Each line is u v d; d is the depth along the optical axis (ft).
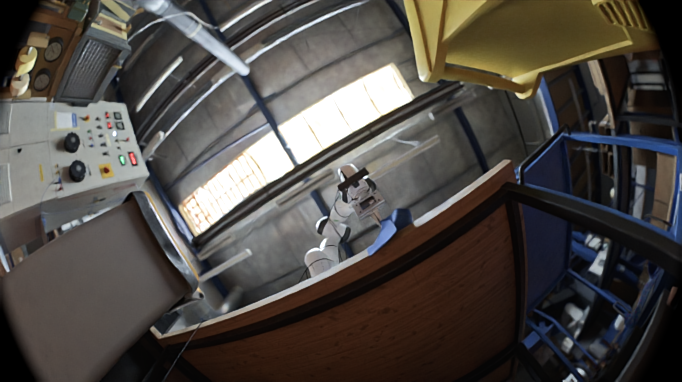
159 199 19.257
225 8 15.136
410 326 2.075
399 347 2.160
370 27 17.460
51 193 1.093
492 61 2.467
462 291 1.995
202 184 20.798
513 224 1.745
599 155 7.919
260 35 16.914
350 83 19.038
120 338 0.884
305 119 20.926
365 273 1.890
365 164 20.074
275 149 22.056
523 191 1.416
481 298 2.044
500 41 1.786
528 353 1.939
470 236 1.845
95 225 1.174
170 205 20.346
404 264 1.735
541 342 2.839
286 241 21.973
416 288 1.950
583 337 3.425
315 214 21.577
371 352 2.162
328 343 2.102
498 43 1.855
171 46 15.500
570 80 7.393
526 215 2.130
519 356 2.237
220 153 20.301
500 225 1.834
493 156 20.095
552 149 1.839
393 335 2.099
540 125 14.761
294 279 22.609
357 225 21.558
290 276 21.771
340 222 4.071
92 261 0.986
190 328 2.170
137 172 3.884
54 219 1.312
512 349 2.294
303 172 16.734
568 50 1.162
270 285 22.033
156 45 14.964
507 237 1.871
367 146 20.579
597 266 3.675
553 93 7.773
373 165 20.803
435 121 20.017
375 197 2.654
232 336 1.931
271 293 22.952
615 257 2.552
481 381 2.710
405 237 1.822
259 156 22.022
